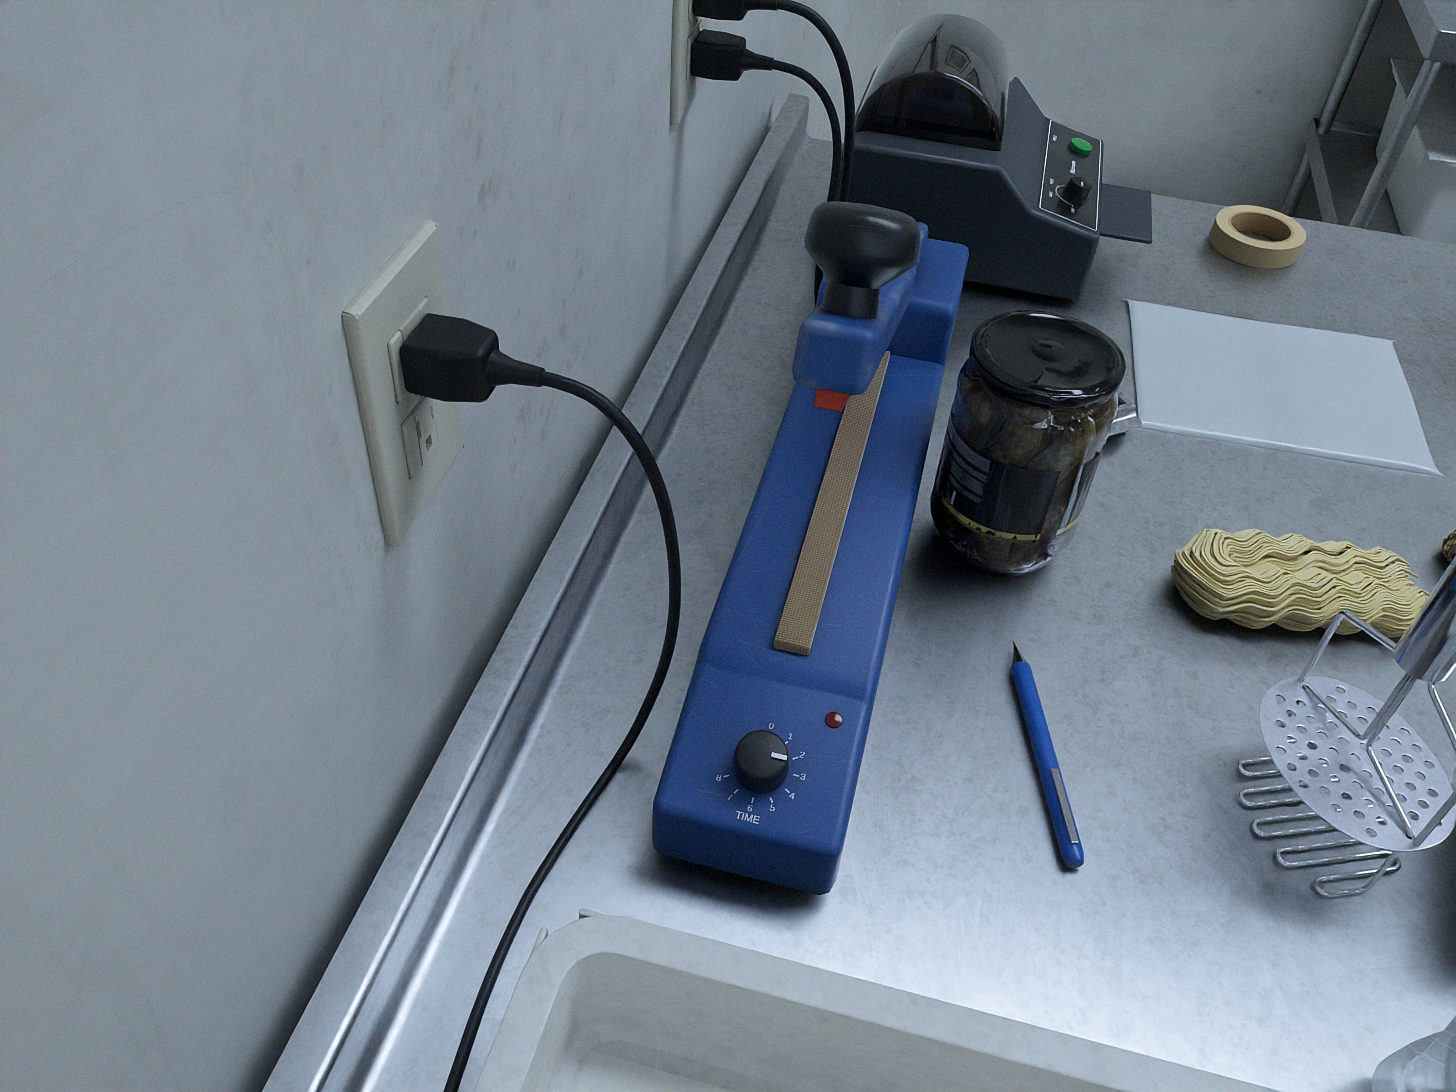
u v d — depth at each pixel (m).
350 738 0.505
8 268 0.269
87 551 0.316
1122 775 0.635
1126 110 2.211
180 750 0.380
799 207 1.060
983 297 0.969
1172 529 0.778
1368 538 0.782
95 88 0.284
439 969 0.538
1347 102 2.108
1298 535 0.737
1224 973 0.556
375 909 0.514
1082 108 2.228
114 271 0.303
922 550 0.751
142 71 0.298
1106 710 0.666
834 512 0.660
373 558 0.490
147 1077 0.402
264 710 0.427
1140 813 0.618
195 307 0.339
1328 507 0.802
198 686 0.382
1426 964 0.565
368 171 0.419
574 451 0.741
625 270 0.767
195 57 0.316
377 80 0.411
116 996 0.374
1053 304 0.967
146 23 0.296
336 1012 0.481
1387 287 1.014
